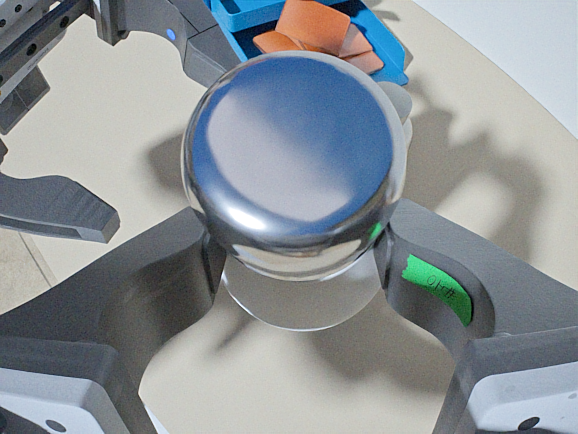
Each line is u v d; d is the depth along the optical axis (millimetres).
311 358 454
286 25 572
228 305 473
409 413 433
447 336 85
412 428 426
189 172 68
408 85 620
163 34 177
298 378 444
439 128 590
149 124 564
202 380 437
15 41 139
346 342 463
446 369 454
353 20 665
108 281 78
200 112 69
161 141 554
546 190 561
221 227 66
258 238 64
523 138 597
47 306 71
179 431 413
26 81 200
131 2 159
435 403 438
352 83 68
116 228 140
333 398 437
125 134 556
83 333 64
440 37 673
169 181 531
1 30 131
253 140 66
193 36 156
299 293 112
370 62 616
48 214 119
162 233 97
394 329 471
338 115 66
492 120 606
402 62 610
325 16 581
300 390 439
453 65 647
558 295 64
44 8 158
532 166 577
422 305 90
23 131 551
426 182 552
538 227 536
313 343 461
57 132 553
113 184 525
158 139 555
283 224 63
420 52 653
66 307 70
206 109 69
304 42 587
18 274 1195
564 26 502
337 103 67
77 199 124
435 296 86
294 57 70
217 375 441
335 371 449
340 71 69
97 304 71
